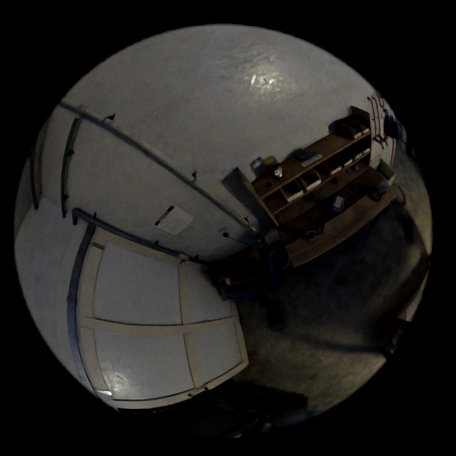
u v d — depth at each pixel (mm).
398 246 484
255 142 591
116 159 485
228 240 1373
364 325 526
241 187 844
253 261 1443
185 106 382
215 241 1345
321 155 513
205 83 297
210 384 649
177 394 388
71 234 563
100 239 762
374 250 801
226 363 995
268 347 1195
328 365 536
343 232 625
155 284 1041
